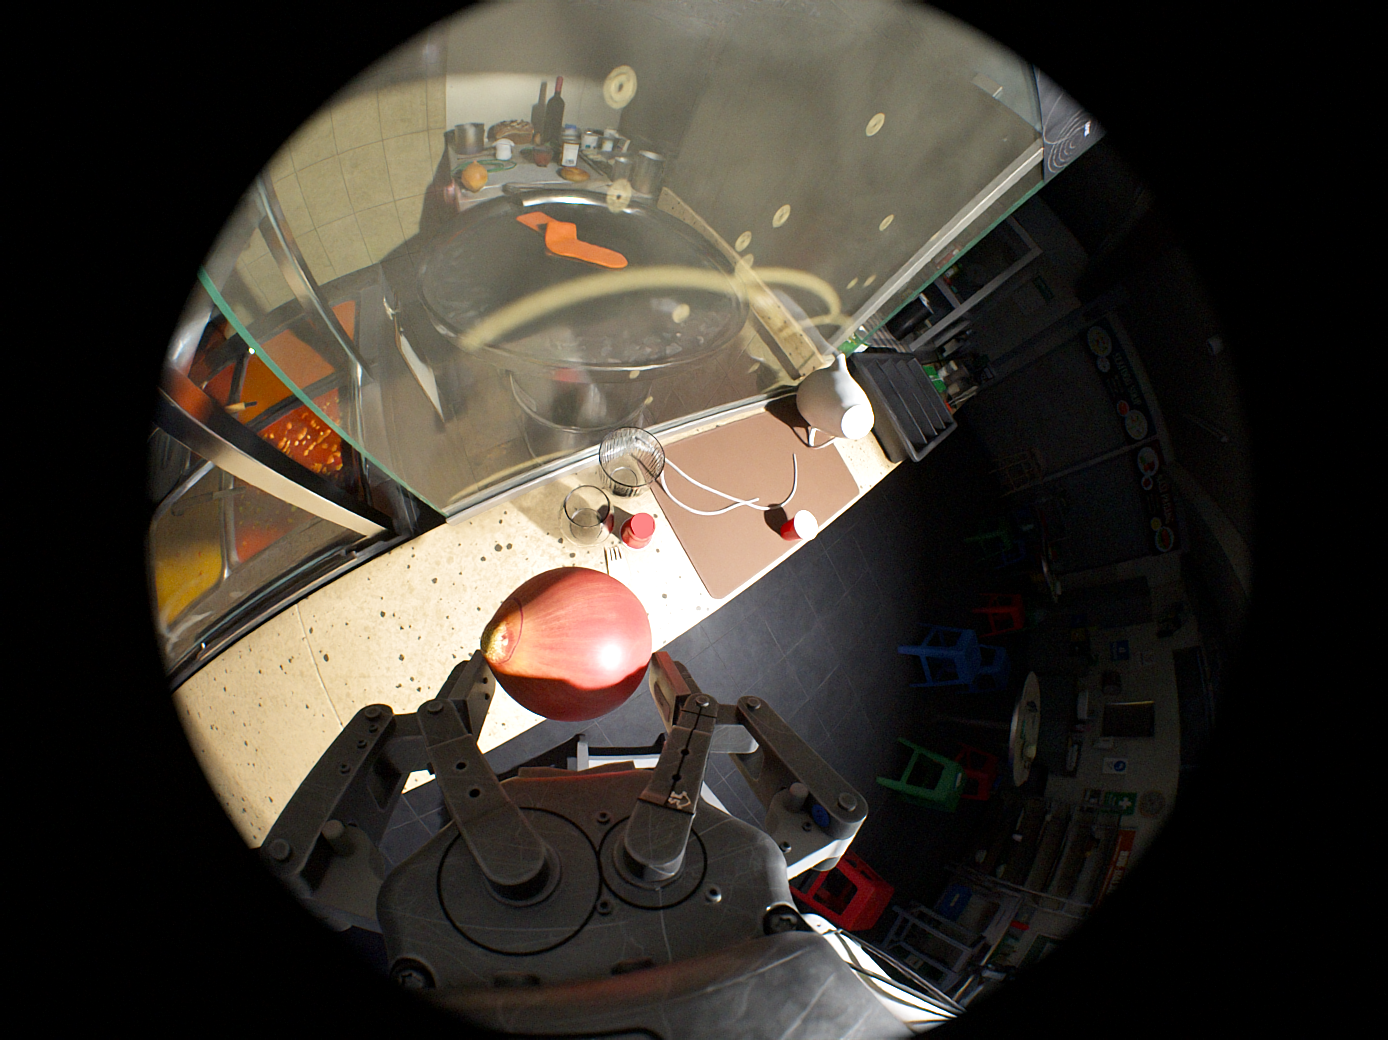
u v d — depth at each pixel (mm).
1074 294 1266
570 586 106
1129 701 1255
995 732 2084
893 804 1365
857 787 1313
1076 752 1398
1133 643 1652
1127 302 1060
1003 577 2425
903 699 1625
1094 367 1981
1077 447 2563
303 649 189
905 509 2166
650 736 1050
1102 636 2182
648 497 442
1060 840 777
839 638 1545
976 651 1406
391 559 278
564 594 102
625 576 394
